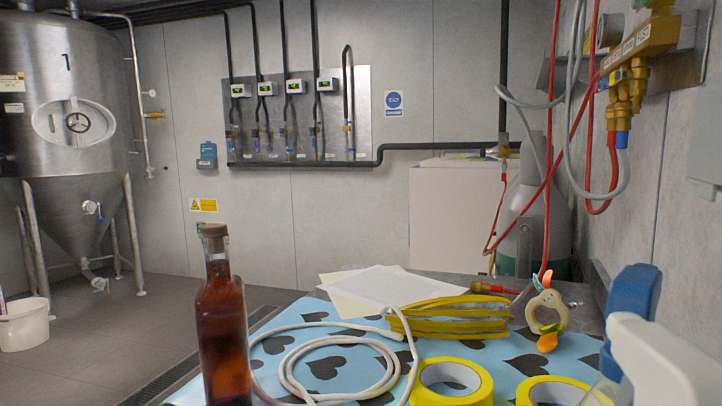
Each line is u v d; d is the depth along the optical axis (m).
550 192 1.126
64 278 3.787
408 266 2.978
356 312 0.821
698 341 0.420
